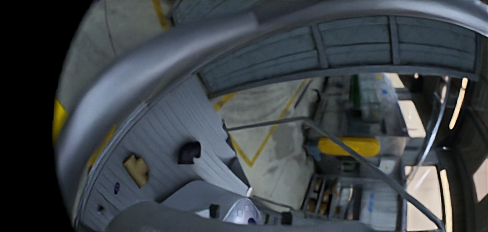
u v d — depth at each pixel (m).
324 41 0.737
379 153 3.265
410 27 0.467
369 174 3.987
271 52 0.898
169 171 0.366
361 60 0.736
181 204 0.303
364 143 3.063
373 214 3.417
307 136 4.173
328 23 0.645
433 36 0.421
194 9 0.735
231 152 0.914
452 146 3.412
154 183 0.310
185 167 0.424
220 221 0.088
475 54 0.278
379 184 4.026
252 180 2.165
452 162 3.140
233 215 0.294
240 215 0.314
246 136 2.060
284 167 3.045
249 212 0.356
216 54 0.111
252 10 0.073
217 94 1.363
